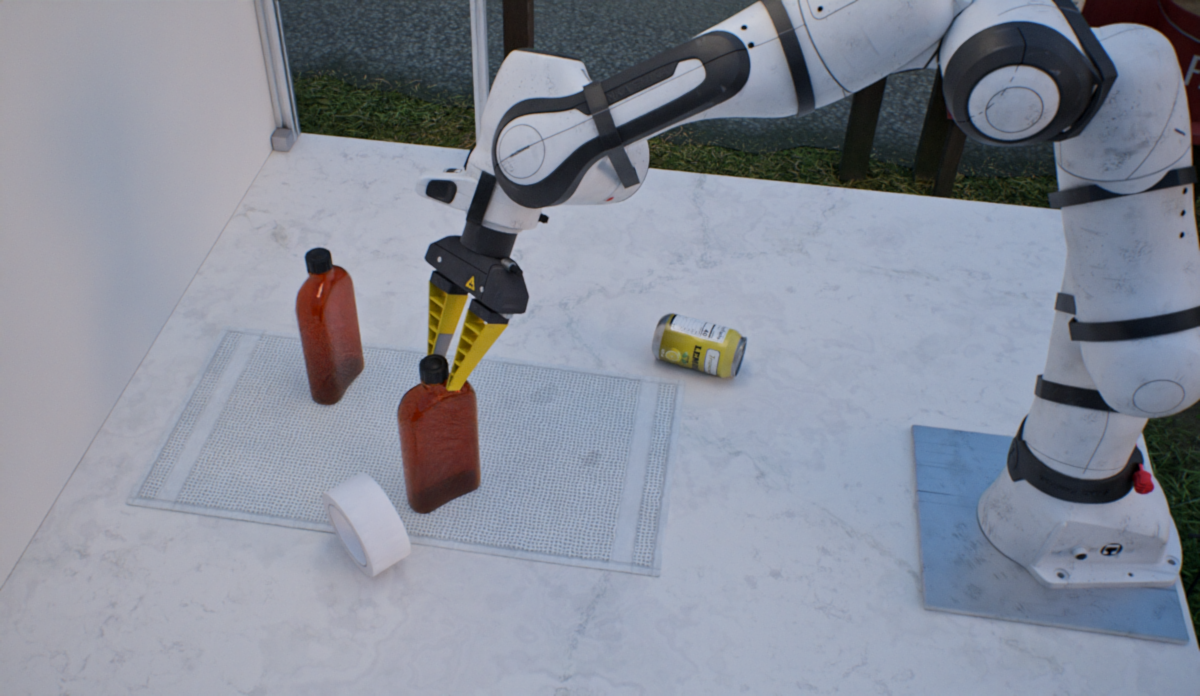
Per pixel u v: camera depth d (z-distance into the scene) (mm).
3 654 1271
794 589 1347
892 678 1265
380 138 3406
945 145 2894
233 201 1844
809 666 1274
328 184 1910
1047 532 1318
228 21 1749
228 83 1774
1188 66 2666
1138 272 1079
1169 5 2648
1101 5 2859
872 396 1576
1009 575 1354
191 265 1722
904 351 1641
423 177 1222
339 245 1795
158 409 1539
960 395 1579
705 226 1843
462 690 1247
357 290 1719
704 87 1021
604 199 1173
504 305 1228
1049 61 929
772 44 1020
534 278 1745
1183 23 2622
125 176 1500
